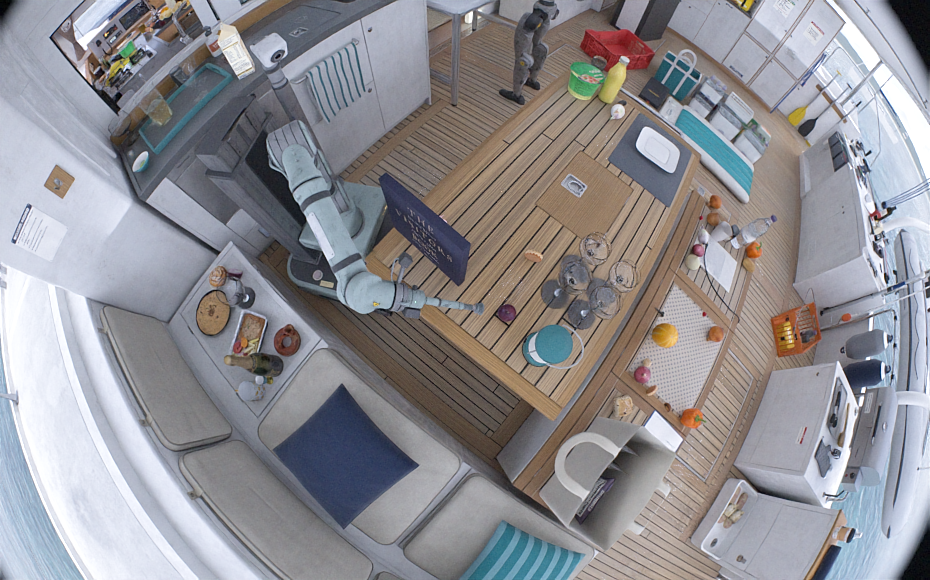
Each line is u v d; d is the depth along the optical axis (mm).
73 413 558
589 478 852
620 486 880
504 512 1001
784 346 1531
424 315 886
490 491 1021
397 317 1634
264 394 1141
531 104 1084
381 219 1268
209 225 1201
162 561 473
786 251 1784
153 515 531
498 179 993
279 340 1128
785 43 1375
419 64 1590
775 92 1970
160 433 673
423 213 674
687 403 1102
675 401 1106
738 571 933
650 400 1111
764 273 1727
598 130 1062
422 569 949
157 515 544
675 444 1059
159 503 575
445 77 1788
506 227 952
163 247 1000
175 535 543
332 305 1646
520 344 868
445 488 1074
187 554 520
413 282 908
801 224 1856
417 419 1234
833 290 1328
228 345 1191
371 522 932
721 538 1236
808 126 2055
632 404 1068
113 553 440
